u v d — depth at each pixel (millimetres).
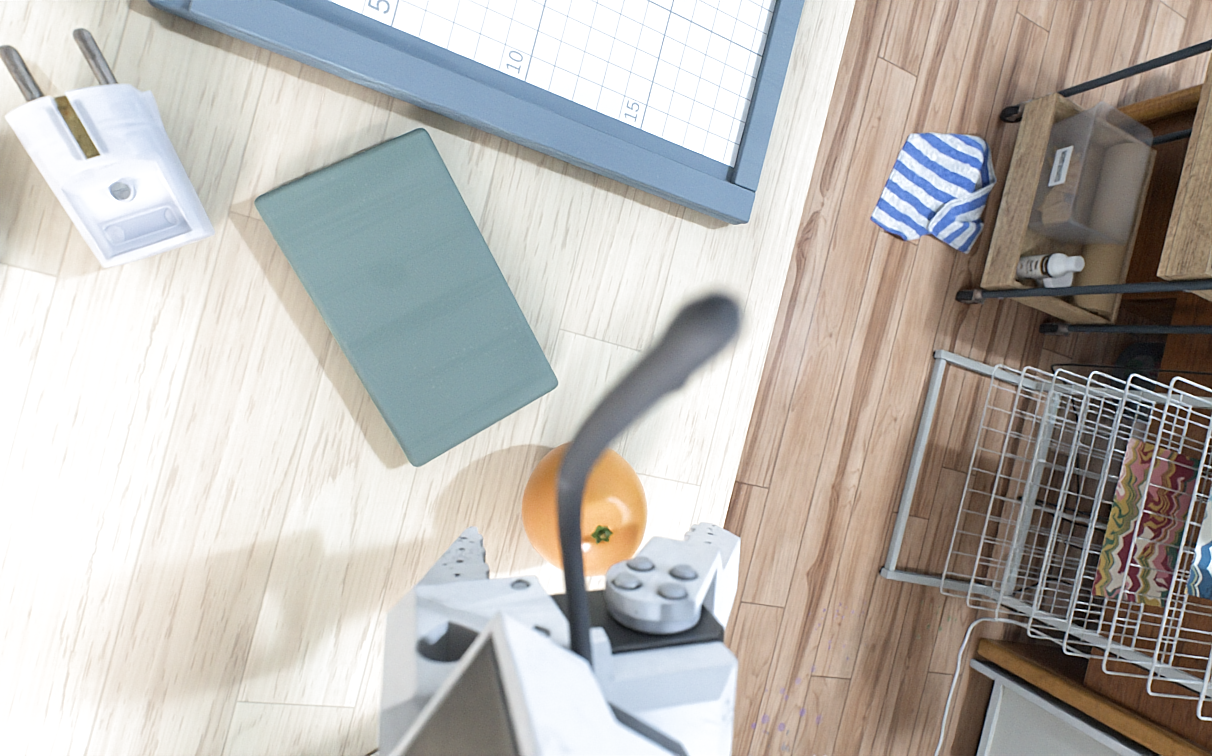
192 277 215
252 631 229
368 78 217
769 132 270
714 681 116
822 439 1362
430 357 230
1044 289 1251
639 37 252
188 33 209
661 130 258
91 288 205
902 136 1375
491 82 234
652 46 254
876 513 1427
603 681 112
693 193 260
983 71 1439
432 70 223
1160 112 1470
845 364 1368
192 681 223
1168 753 1175
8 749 207
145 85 206
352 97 227
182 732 224
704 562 145
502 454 255
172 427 216
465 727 84
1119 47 1581
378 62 217
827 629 1404
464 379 235
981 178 1455
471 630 118
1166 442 1337
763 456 1315
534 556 263
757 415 1303
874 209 1362
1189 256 1017
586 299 262
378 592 243
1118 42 1578
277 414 226
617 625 129
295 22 208
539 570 264
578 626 109
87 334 206
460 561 168
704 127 264
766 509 1327
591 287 262
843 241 1343
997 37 1445
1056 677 1382
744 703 1344
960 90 1420
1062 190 1384
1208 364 1302
